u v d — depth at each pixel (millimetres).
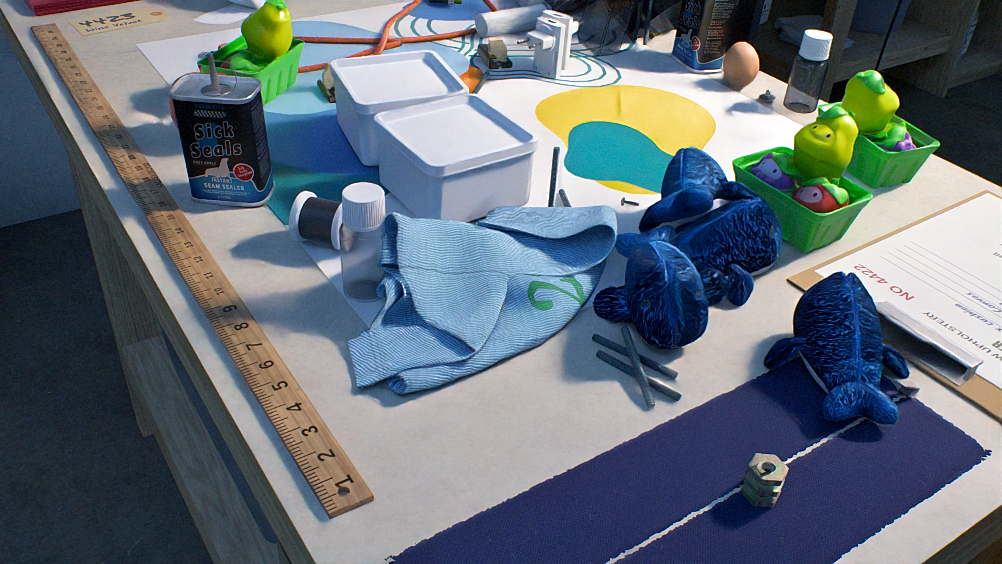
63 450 1559
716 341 694
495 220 789
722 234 731
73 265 2005
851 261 791
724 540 536
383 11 1258
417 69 929
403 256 677
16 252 2034
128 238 776
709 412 627
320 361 649
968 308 742
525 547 524
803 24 2888
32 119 2026
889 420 611
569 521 542
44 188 2123
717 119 1025
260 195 811
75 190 2169
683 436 606
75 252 2047
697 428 613
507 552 521
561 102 1039
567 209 797
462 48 1160
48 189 2130
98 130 910
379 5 1281
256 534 1179
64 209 2178
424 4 1291
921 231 841
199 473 1259
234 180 799
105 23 1165
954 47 2995
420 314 676
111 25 1161
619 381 650
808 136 794
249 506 1186
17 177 2074
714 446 600
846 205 791
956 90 3152
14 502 1461
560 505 551
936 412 641
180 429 1325
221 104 754
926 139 907
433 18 1246
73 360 1749
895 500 570
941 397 655
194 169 796
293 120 962
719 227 733
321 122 962
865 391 617
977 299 754
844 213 780
